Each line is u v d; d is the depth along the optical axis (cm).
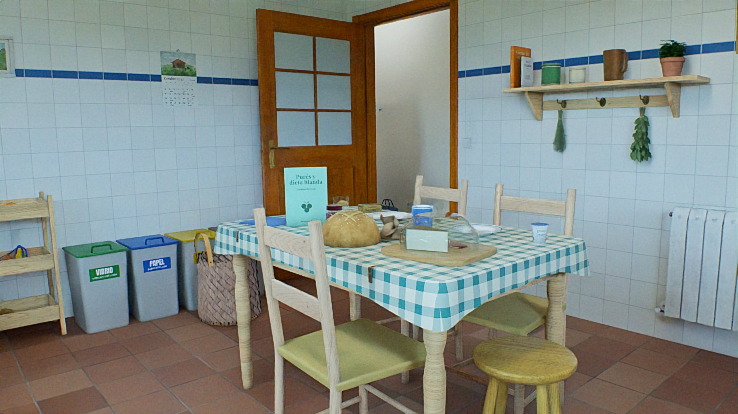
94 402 223.4
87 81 327.1
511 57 314.6
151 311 326.0
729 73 246.4
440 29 564.8
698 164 261.5
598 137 299.9
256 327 314.0
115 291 310.2
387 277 145.0
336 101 430.5
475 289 140.9
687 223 262.1
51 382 241.5
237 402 224.4
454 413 213.4
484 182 364.1
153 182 361.0
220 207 395.6
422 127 599.7
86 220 334.8
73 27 318.4
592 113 301.1
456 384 238.5
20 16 299.0
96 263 300.8
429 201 603.5
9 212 278.5
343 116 436.6
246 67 398.3
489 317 193.0
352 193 449.8
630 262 293.3
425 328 135.2
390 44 624.1
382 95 643.6
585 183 308.9
